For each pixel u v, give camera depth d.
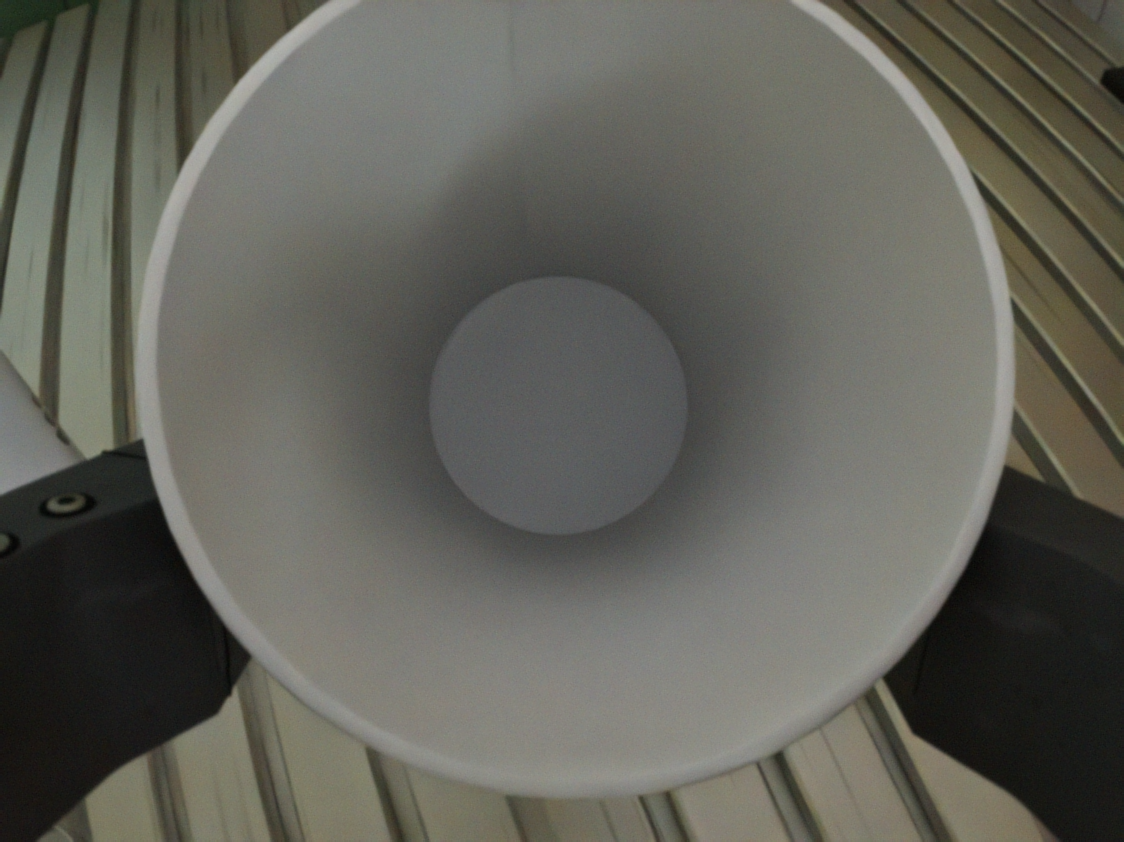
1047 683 0.069
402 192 0.113
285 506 0.092
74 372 0.341
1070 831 0.064
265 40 0.485
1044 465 0.308
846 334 0.104
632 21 0.087
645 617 0.113
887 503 0.088
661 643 0.102
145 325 0.072
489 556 0.144
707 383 0.163
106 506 0.071
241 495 0.083
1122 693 0.060
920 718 0.082
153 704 0.076
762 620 0.094
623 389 0.177
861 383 0.101
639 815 0.239
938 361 0.084
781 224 0.110
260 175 0.082
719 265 0.134
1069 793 0.065
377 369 0.139
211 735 0.254
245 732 0.255
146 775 0.246
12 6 0.647
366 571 0.101
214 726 0.256
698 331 0.159
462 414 0.176
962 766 0.241
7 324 0.360
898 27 0.474
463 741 0.075
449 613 0.107
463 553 0.137
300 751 0.252
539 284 0.178
